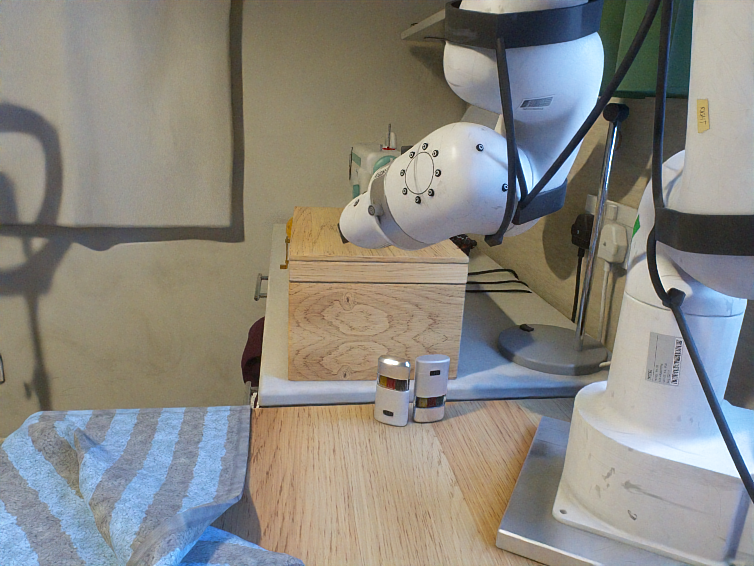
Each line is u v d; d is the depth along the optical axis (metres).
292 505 0.472
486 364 0.774
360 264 0.666
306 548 0.428
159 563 0.352
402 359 0.584
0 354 1.587
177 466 0.507
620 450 0.417
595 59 0.404
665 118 0.755
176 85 1.424
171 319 1.634
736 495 0.386
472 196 0.399
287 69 1.487
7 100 1.365
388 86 1.537
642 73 0.535
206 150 1.470
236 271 1.622
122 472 0.468
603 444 0.427
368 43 1.498
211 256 1.599
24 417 1.654
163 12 1.371
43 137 1.408
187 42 1.395
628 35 0.537
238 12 1.431
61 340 1.605
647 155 0.792
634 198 0.821
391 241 0.475
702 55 0.278
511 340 0.816
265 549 0.425
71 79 1.363
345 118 1.544
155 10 1.364
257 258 1.620
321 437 0.569
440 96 1.565
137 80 1.402
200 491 0.472
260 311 1.667
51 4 1.319
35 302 1.564
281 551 0.424
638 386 0.422
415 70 1.535
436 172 0.405
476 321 0.928
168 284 1.604
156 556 0.357
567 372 0.752
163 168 1.470
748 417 0.461
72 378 1.642
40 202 1.447
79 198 1.429
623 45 0.543
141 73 1.398
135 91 1.409
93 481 0.448
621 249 0.817
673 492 0.403
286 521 0.454
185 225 1.520
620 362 0.436
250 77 1.479
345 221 0.501
